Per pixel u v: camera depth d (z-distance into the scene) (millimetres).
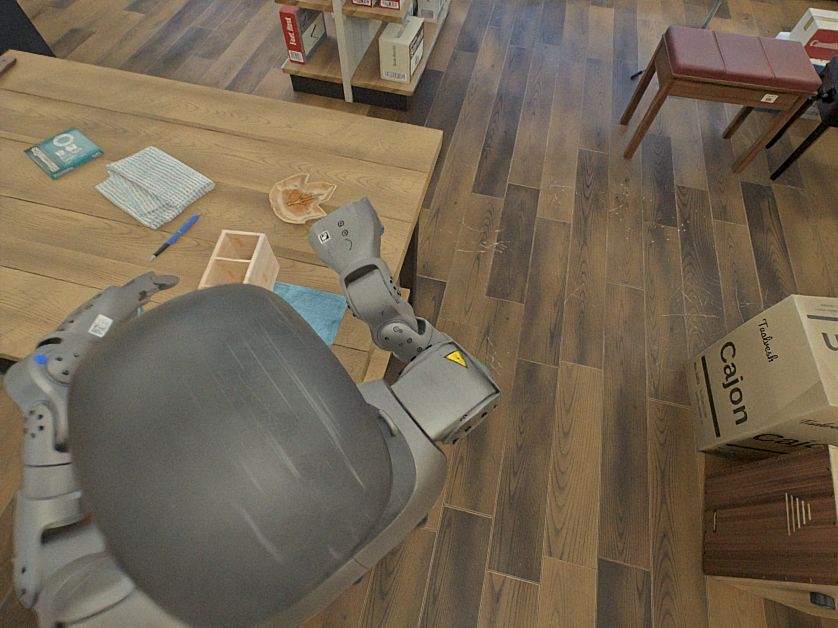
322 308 763
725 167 2174
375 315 479
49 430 397
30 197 869
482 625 1189
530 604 1217
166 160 901
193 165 931
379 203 896
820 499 968
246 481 139
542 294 1748
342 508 155
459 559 1267
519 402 1515
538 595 1229
